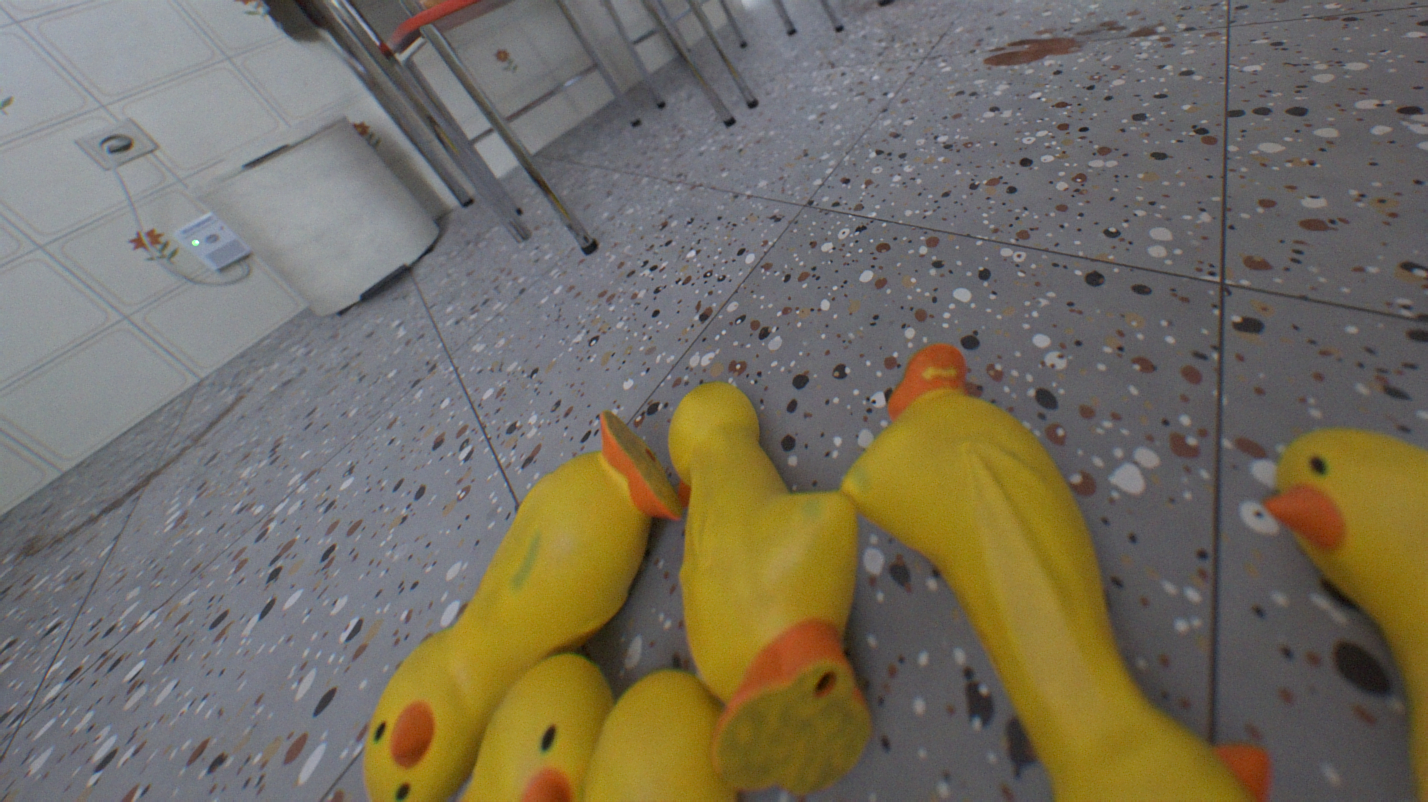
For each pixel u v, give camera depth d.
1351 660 0.190
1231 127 0.441
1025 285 0.392
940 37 0.920
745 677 0.205
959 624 0.244
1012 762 0.203
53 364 0.912
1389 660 0.187
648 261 0.672
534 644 0.271
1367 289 0.292
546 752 0.225
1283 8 0.557
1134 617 0.223
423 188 1.320
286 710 0.351
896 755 0.218
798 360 0.424
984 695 0.222
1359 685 0.185
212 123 1.071
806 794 0.208
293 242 0.949
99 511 0.726
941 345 0.289
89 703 0.431
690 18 1.966
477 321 0.734
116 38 0.992
